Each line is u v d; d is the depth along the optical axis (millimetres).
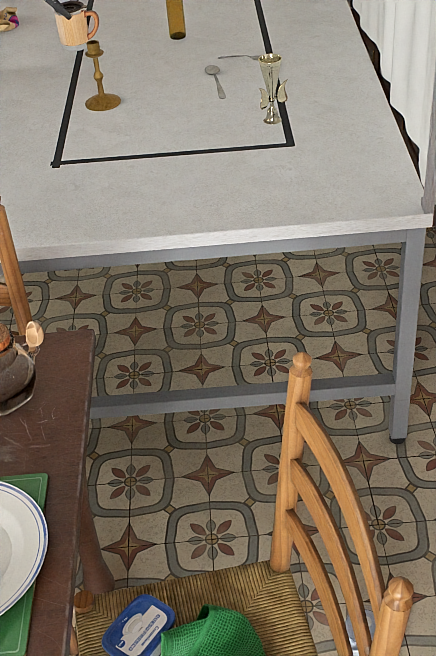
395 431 2244
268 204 1883
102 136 2179
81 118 2263
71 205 1942
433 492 2149
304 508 2142
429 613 1903
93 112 2284
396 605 936
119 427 2398
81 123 2242
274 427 2354
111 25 2735
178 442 2339
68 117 2273
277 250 1867
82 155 2113
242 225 1829
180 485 2227
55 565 1164
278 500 1394
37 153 2137
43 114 2297
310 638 1406
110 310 2795
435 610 1908
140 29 2693
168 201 1924
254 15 2708
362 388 2141
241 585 1486
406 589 924
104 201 1944
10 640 1078
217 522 2130
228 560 2045
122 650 1351
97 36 2676
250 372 2526
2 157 2135
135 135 2170
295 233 1828
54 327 2751
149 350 2633
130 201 1936
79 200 1955
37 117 2287
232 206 1888
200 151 2083
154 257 1868
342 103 2215
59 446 1327
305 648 1390
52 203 1954
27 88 2428
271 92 2116
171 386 2506
